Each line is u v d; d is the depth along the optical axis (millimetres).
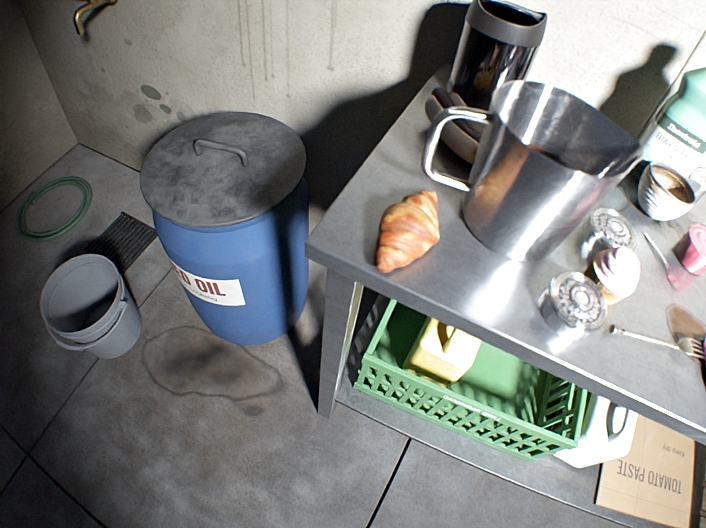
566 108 396
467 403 749
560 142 426
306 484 1017
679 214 457
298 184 810
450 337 774
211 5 817
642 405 350
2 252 1330
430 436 913
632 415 691
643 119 579
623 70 539
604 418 742
